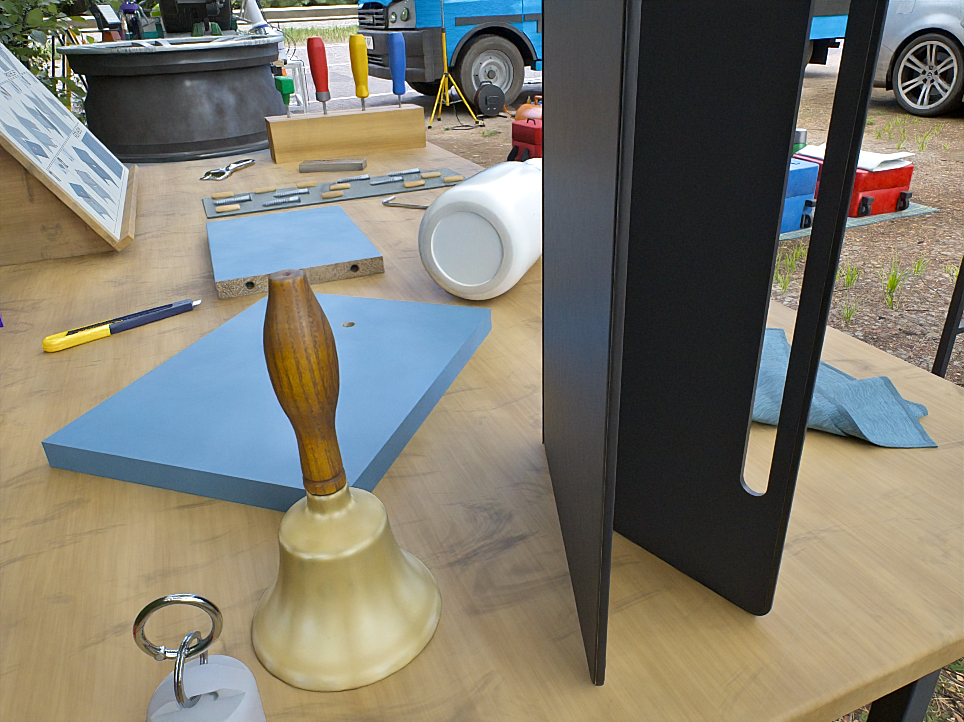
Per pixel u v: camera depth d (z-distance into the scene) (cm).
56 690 28.7
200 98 160.9
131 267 76.4
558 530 36.1
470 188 59.2
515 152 390.4
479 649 29.7
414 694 27.9
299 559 27.8
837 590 31.8
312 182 105.6
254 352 52.0
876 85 651.3
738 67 23.4
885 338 224.6
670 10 24.5
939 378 48.4
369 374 48.2
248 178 114.5
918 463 40.0
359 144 128.5
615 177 18.7
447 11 645.9
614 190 18.9
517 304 63.0
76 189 78.8
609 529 23.8
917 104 589.1
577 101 24.2
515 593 32.4
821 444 42.0
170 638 30.8
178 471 39.5
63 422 47.7
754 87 23.2
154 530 37.3
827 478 39.1
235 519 37.9
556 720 26.6
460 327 54.6
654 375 30.4
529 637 30.1
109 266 77.0
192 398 46.2
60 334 58.3
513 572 33.6
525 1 667.1
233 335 54.9
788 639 29.5
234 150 166.1
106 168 100.4
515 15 667.6
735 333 26.7
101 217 79.2
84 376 53.6
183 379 48.6
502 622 30.9
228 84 164.8
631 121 17.9
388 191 101.6
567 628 30.5
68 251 80.3
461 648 29.8
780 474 27.3
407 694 27.9
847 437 42.5
